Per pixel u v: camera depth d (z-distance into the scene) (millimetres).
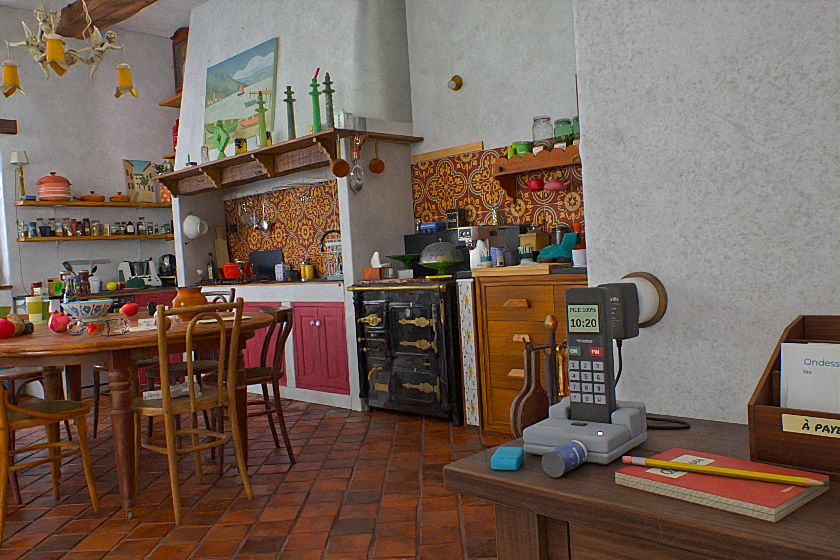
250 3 5711
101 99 6987
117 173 7088
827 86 783
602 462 727
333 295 4896
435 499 2954
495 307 3962
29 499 3290
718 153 871
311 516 2851
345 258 4779
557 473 700
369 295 4628
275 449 3935
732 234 866
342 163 4569
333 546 2531
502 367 3956
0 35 6334
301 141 4768
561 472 697
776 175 826
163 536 2733
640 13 929
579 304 802
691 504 609
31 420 2823
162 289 6377
